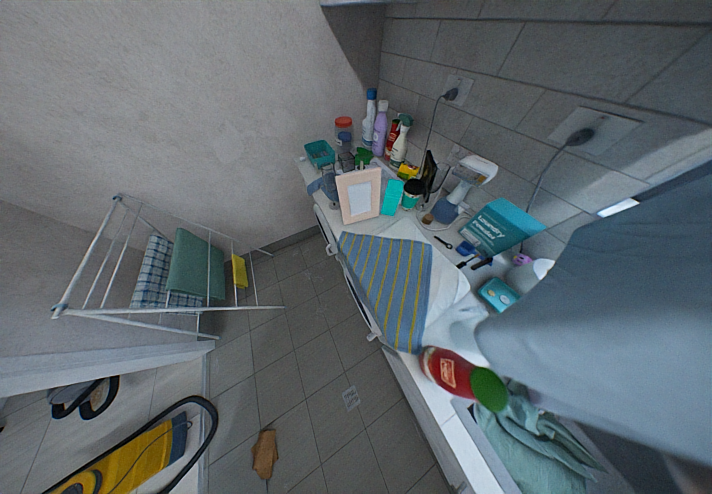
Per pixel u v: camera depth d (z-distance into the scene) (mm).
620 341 108
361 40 735
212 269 950
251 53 615
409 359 413
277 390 1033
